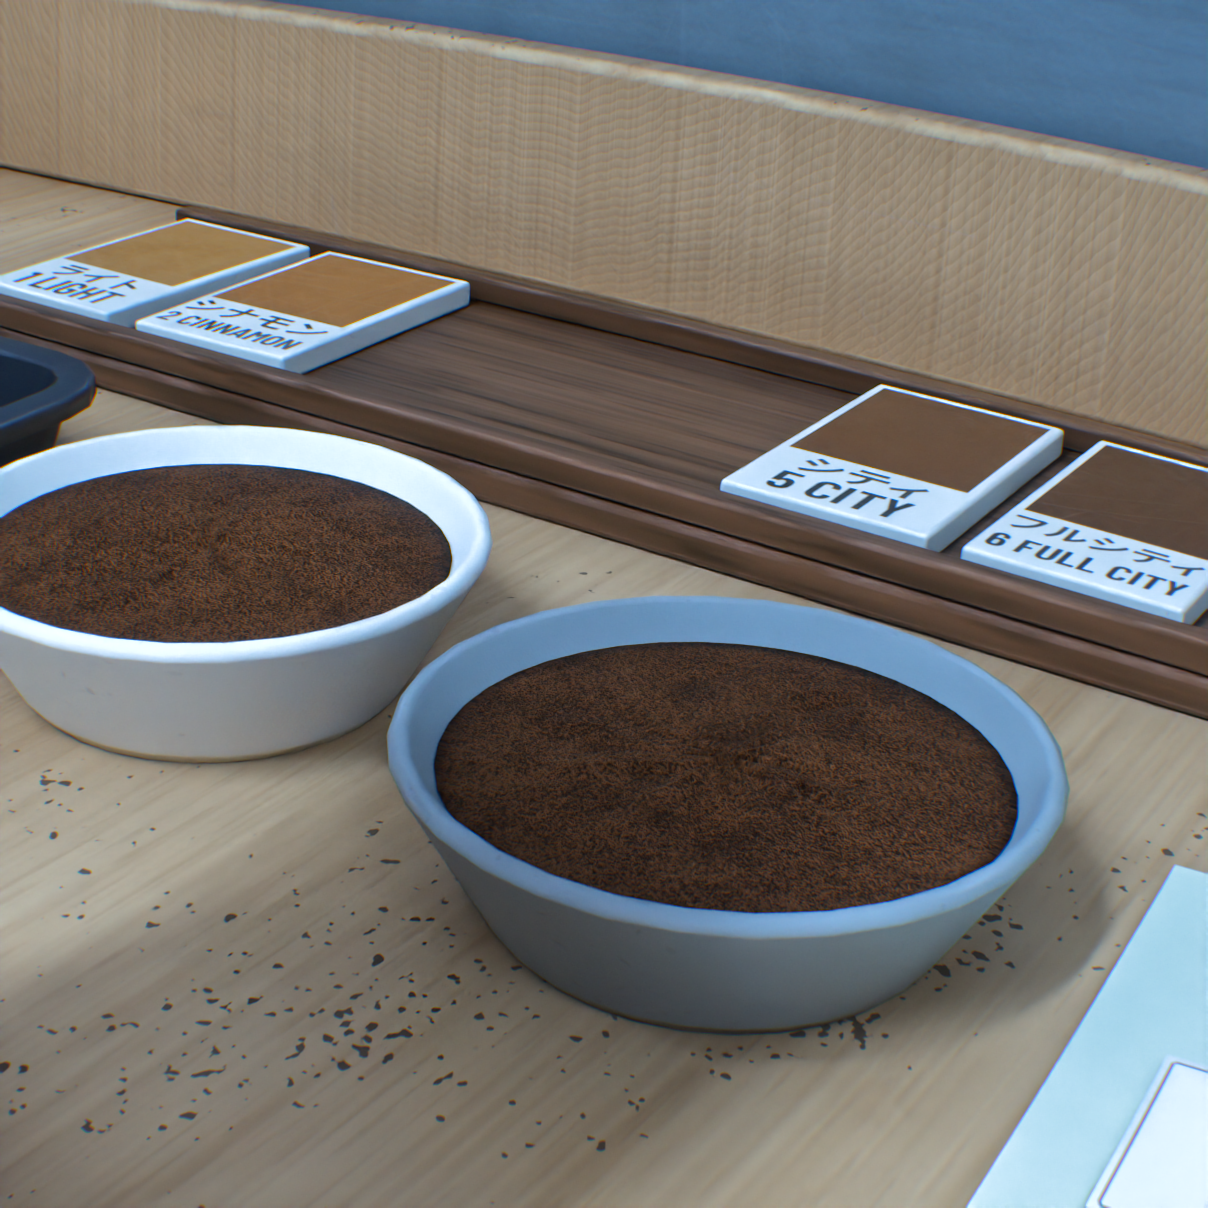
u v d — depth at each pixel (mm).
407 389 460
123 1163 244
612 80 525
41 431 399
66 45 619
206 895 296
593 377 473
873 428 436
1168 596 369
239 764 330
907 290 501
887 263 502
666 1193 245
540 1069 266
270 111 585
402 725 289
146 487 369
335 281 507
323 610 330
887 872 271
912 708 312
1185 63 463
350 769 330
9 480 363
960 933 273
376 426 435
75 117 626
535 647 320
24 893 293
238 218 554
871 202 499
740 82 512
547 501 418
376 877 303
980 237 487
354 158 575
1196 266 461
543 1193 244
